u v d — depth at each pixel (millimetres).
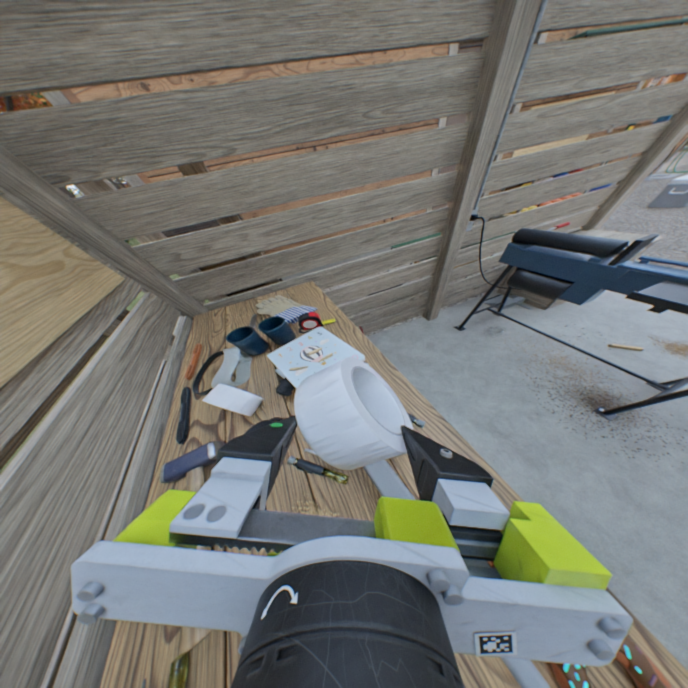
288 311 694
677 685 169
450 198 929
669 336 1230
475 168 800
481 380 1207
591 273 843
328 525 70
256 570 56
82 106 432
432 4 494
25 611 214
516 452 910
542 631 56
